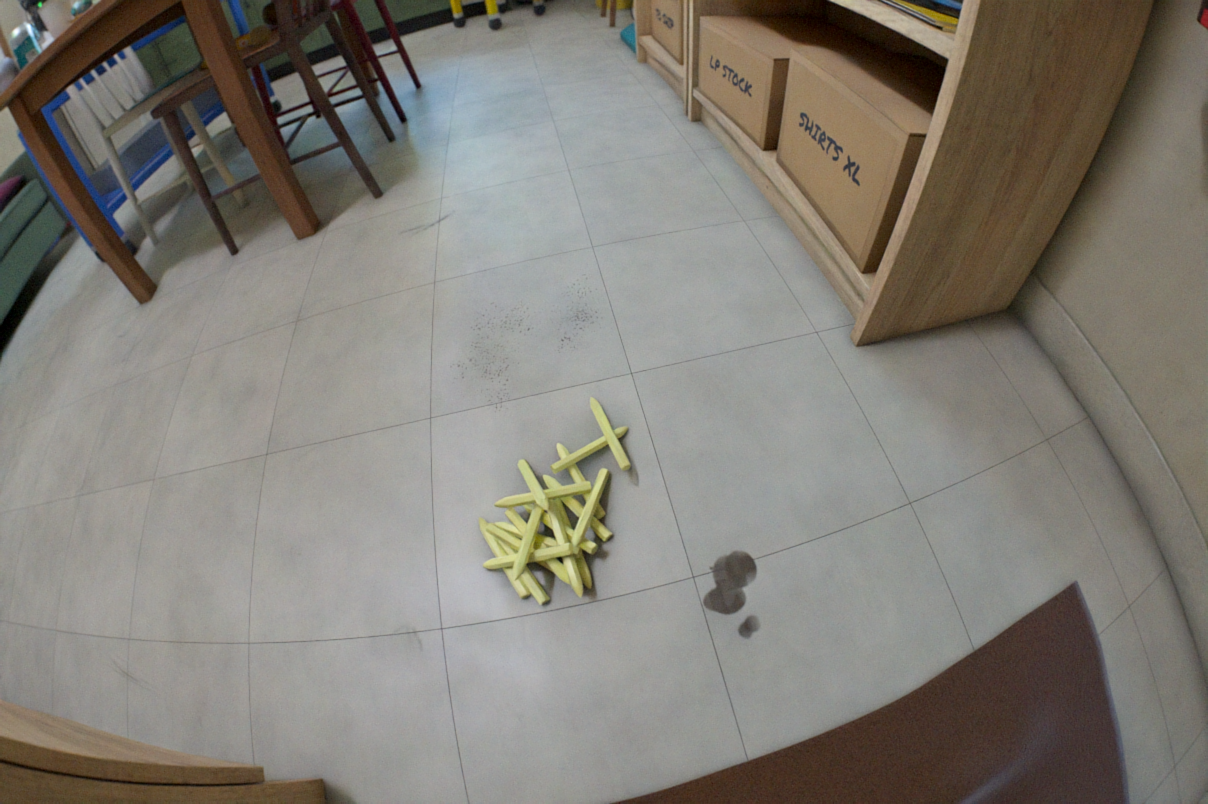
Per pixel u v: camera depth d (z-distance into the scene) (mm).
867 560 523
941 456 594
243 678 447
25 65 364
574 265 862
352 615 512
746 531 561
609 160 1085
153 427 700
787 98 752
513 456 641
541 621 510
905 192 553
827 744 398
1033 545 497
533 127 1231
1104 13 283
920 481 576
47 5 315
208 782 230
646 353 732
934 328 731
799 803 362
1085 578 452
